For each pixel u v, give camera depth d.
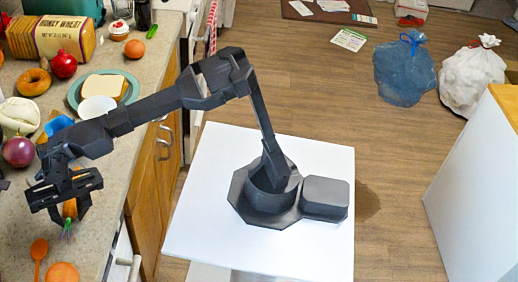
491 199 1.544
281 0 3.520
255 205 0.998
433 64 3.059
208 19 1.764
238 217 0.996
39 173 0.771
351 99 2.669
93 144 0.678
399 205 2.100
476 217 1.637
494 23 3.687
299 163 1.134
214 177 1.075
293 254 0.937
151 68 1.248
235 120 2.438
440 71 2.731
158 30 1.398
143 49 1.257
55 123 0.937
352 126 2.490
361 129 2.478
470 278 1.640
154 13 1.475
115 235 0.977
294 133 2.405
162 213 1.627
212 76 0.716
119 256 1.041
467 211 1.707
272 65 2.850
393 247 1.920
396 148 2.391
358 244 1.919
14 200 0.876
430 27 3.468
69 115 1.078
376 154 2.343
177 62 1.667
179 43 1.623
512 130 1.437
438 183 1.971
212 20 1.769
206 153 1.130
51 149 0.692
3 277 0.748
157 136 1.389
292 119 2.487
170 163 1.724
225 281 1.725
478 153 1.650
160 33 1.385
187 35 1.594
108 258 0.929
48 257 0.792
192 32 1.637
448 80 2.570
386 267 1.842
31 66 1.210
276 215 0.999
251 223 0.977
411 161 2.327
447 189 1.884
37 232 0.828
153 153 1.350
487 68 2.420
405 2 3.481
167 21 1.442
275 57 2.920
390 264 1.854
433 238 1.970
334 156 1.163
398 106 2.664
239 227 0.976
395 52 3.119
